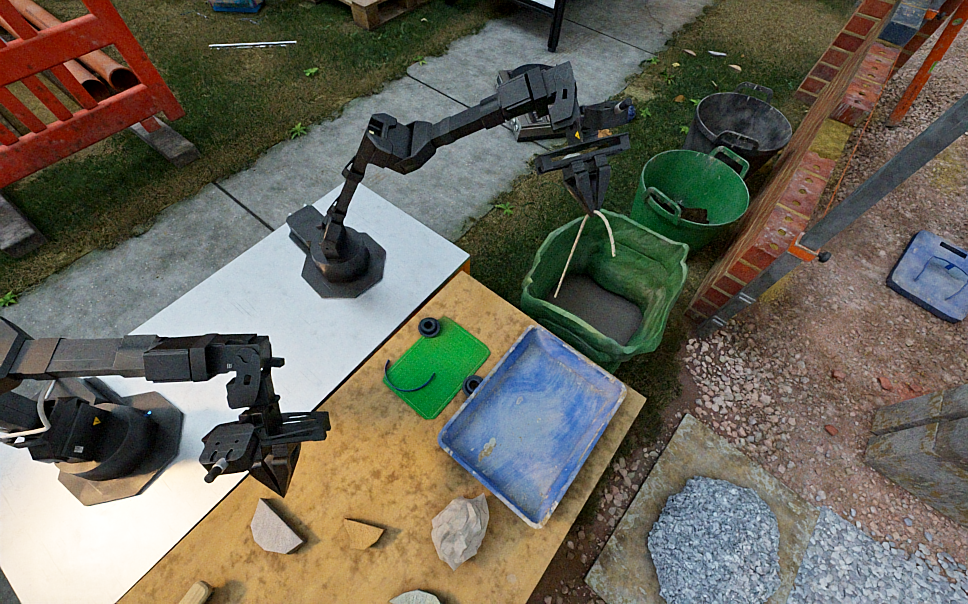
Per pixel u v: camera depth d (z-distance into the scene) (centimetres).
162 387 83.1
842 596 105.4
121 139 189.2
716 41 254.8
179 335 89.2
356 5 239.1
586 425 75.6
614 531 111.2
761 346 144.1
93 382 82.2
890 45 159.7
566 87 57.7
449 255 103.4
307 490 68.7
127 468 72.5
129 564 67.3
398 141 68.4
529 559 64.6
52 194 168.9
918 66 250.5
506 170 187.7
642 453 123.9
